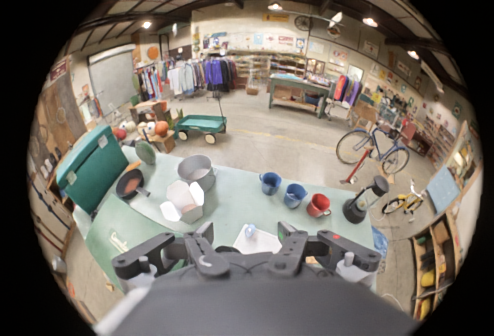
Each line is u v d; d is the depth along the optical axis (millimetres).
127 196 490
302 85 2729
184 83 3518
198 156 633
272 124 2714
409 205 1098
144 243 58
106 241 253
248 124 2655
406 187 1640
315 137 2482
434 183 1220
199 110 3193
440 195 956
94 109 1945
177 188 476
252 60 5194
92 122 1552
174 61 3901
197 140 2197
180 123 2143
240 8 3150
